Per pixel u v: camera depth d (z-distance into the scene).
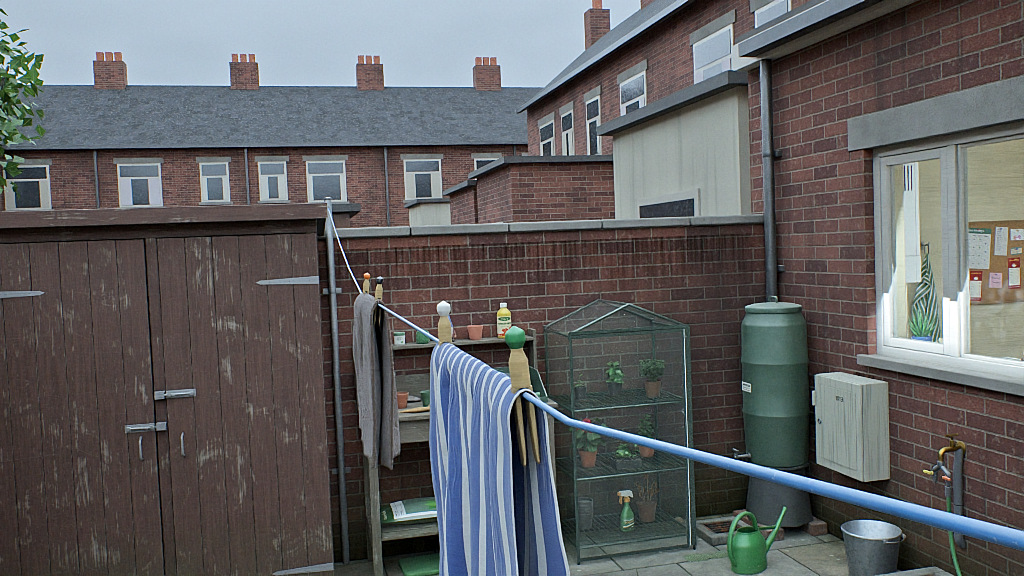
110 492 3.771
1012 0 3.484
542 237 4.980
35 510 3.701
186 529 3.854
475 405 0.785
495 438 0.694
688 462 4.700
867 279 4.478
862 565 4.148
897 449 4.306
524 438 0.663
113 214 3.672
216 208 3.772
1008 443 3.620
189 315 3.824
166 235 3.802
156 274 3.799
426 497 4.694
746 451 5.028
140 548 3.809
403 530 4.446
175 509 3.839
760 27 5.202
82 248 3.708
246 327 3.885
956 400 3.897
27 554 3.700
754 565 4.352
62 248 3.689
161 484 3.836
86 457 3.742
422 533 4.388
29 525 3.697
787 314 4.824
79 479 3.739
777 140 5.229
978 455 3.786
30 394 3.680
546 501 0.668
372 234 4.714
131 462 3.787
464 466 0.884
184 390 3.828
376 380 1.875
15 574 3.691
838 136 4.642
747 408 4.953
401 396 4.528
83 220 3.645
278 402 3.930
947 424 3.960
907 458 4.237
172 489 3.833
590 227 5.017
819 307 4.893
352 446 4.759
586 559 4.573
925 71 3.982
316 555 3.997
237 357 3.880
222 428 3.888
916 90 4.045
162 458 3.833
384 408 1.888
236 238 3.860
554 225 4.964
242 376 3.888
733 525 4.351
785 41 4.865
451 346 0.964
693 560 4.568
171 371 3.814
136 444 3.790
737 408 5.323
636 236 5.121
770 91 5.181
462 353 0.899
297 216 3.857
